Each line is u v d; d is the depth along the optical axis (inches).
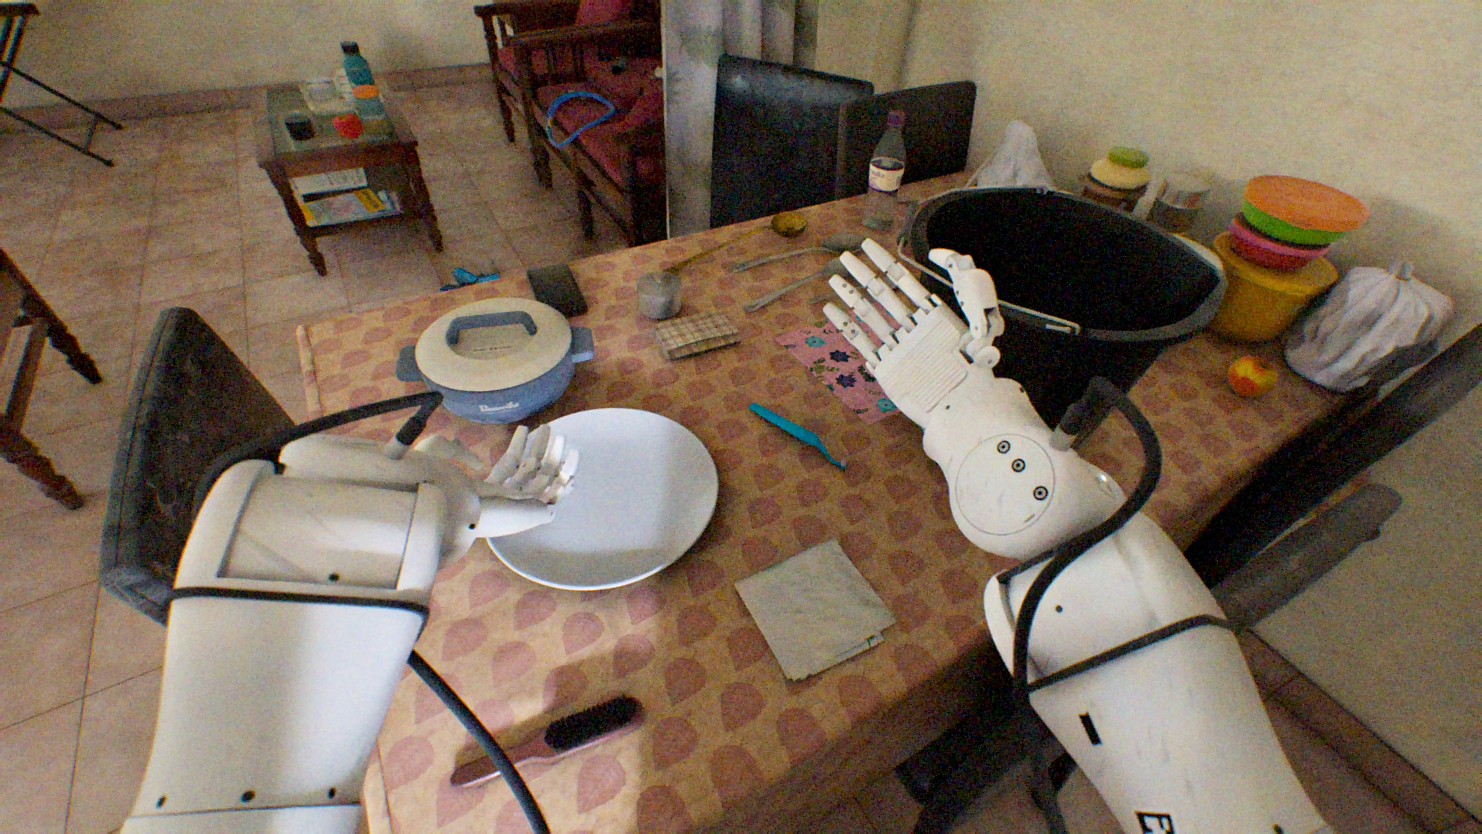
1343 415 40.88
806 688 24.55
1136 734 11.74
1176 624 11.67
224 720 10.06
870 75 68.49
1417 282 36.06
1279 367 41.26
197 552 10.77
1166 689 11.59
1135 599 12.46
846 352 39.88
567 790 21.61
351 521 12.20
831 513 30.73
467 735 22.67
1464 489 41.10
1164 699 11.58
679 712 23.64
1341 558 22.06
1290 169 43.58
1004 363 27.28
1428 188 38.19
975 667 28.71
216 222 104.47
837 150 60.83
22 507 63.10
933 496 31.84
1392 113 38.50
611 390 36.23
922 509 31.20
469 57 156.96
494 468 30.29
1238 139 45.59
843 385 37.58
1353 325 37.36
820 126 60.42
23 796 45.66
